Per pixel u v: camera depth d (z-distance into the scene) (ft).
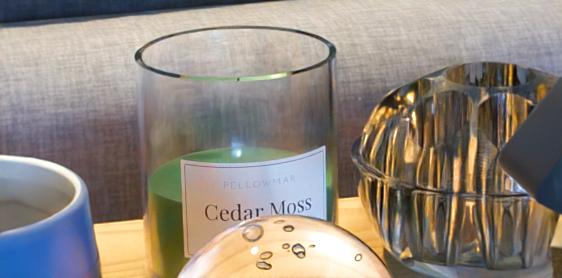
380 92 2.609
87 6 2.831
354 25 2.676
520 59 2.669
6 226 1.871
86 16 2.801
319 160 2.143
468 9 2.750
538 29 2.705
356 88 2.602
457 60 2.648
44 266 1.652
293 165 2.113
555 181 1.103
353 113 2.598
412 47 2.648
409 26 2.682
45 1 2.806
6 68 2.545
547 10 2.753
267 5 2.810
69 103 2.521
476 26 2.696
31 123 2.505
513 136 1.112
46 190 1.827
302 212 2.141
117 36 2.647
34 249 1.641
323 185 2.161
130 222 2.453
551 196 1.112
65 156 2.518
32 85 2.526
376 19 2.701
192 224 2.130
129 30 2.680
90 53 2.581
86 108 2.522
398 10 2.749
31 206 1.849
